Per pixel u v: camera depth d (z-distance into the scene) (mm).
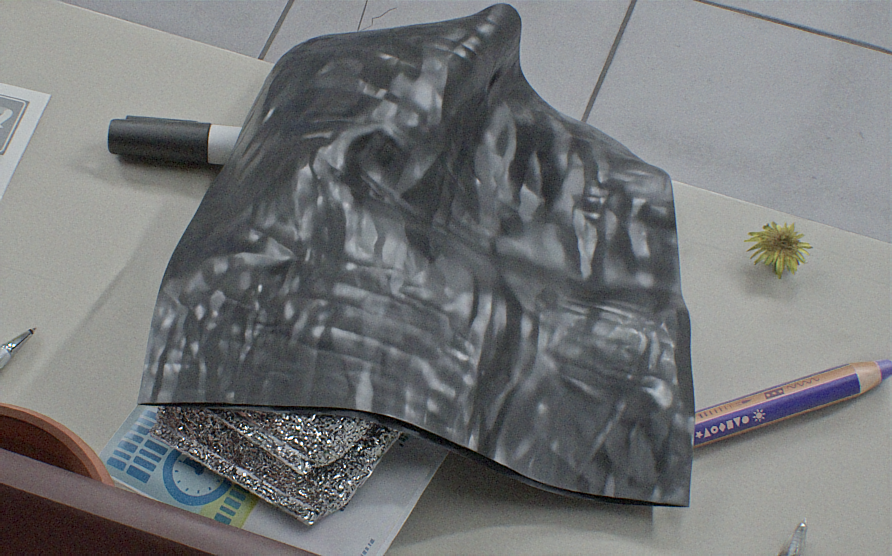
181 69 1177
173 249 1114
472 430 1007
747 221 1123
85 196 1132
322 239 1027
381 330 1005
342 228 1030
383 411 988
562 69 2260
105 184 1136
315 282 1016
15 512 601
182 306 1019
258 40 2281
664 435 1034
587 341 1051
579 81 2252
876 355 1080
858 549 1022
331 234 1028
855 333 1087
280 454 988
